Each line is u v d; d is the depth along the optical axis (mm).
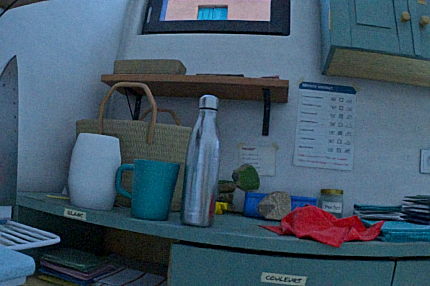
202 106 679
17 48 727
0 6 626
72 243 984
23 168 800
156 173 662
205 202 641
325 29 1003
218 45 1223
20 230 475
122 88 1165
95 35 1099
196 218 634
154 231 623
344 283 553
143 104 1246
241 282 591
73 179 691
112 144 729
